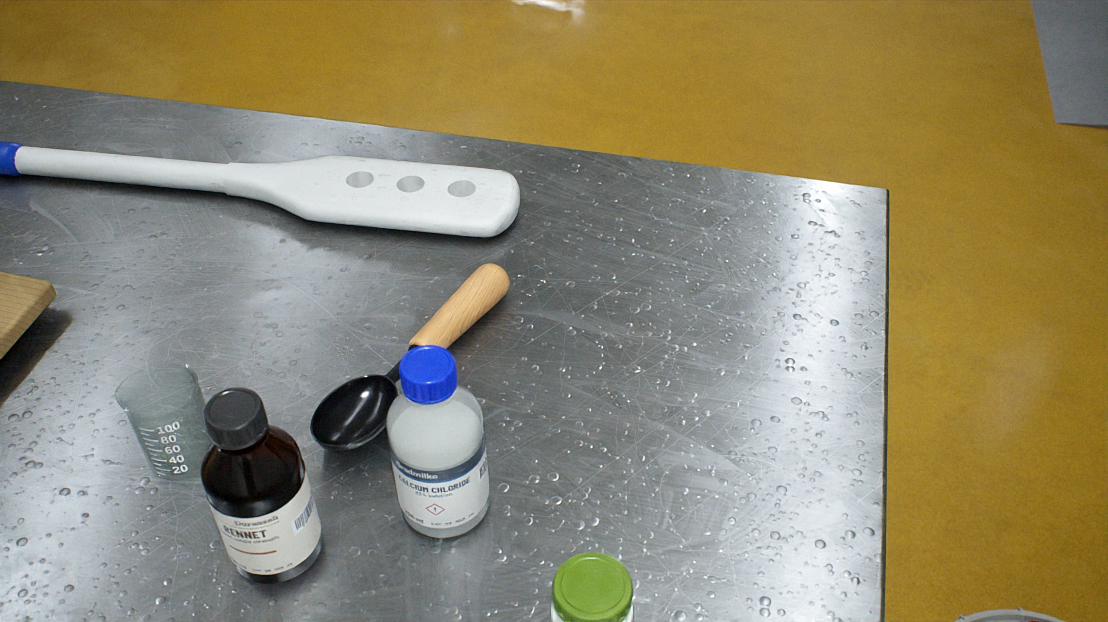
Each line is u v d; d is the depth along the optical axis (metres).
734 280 0.916
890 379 2.029
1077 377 2.026
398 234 0.966
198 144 1.074
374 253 0.947
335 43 2.973
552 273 0.925
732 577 0.704
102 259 0.946
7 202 1.009
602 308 0.893
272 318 0.888
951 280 2.231
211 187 1.000
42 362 0.854
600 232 0.965
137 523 0.740
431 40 2.978
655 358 0.850
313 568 0.712
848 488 0.755
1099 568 1.719
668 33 2.992
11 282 0.880
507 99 2.753
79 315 0.894
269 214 0.990
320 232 0.970
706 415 0.806
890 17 3.050
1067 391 2.001
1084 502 1.815
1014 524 1.785
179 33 3.029
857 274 0.920
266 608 0.691
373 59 2.907
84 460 0.781
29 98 1.143
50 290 0.881
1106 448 1.900
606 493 0.755
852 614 0.683
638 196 1.003
